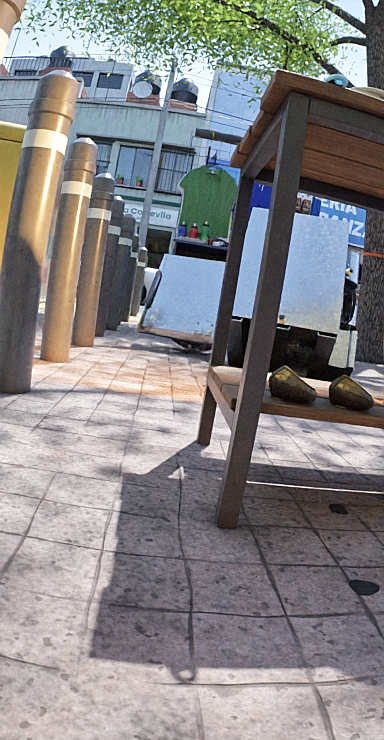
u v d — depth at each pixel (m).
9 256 1.059
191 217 3.997
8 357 1.108
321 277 1.980
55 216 5.407
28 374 1.161
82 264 2.169
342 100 0.508
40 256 1.094
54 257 1.623
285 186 0.538
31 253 1.068
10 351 1.106
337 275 1.975
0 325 1.095
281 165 0.532
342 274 1.974
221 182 3.957
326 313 1.895
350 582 0.507
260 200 4.017
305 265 2.019
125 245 3.237
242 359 2.275
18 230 1.043
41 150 1.005
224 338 0.952
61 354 1.688
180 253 3.832
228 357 2.294
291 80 0.498
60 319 1.656
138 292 5.645
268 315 0.568
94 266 2.162
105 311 2.774
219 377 0.789
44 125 0.990
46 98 0.968
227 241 4.118
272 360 2.190
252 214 2.196
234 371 0.891
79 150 1.550
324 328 1.862
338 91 0.503
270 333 0.572
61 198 1.597
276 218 0.545
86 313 2.200
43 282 5.548
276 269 0.557
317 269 2.001
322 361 2.056
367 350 4.464
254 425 0.593
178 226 4.007
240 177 0.896
